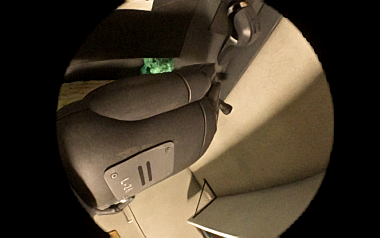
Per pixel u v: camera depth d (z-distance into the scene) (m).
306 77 0.260
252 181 0.510
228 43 0.262
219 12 0.216
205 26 0.236
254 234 0.266
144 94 0.061
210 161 0.717
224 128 0.541
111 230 0.969
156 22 0.126
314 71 0.240
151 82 0.064
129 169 0.059
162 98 0.066
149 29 0.128
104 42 0.110
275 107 0.347
